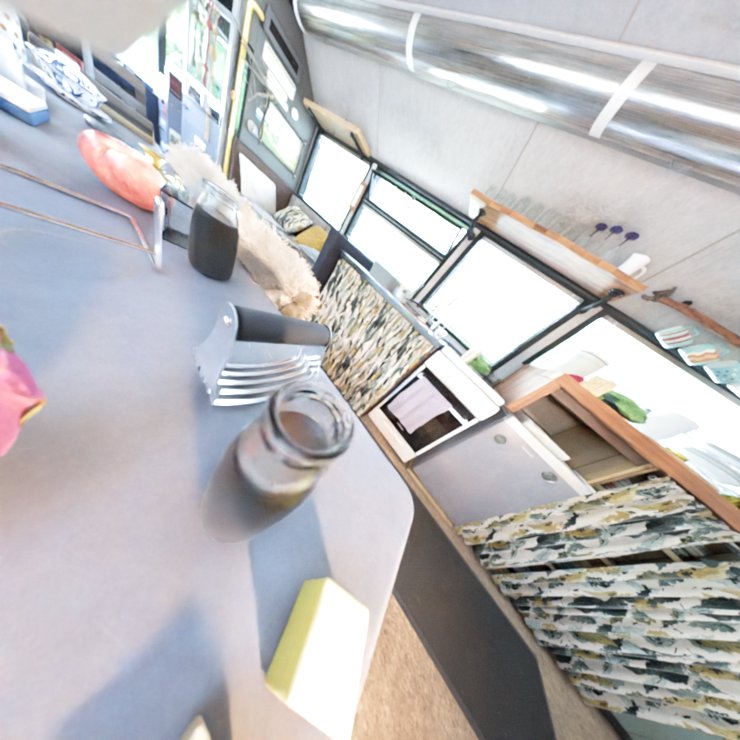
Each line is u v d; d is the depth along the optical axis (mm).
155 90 1854
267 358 256
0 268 140
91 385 127
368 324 1250
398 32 999
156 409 141
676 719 756
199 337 209
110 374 138
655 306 933
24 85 314
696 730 757
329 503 173
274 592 115
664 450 714
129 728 70
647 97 616
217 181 515
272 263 406
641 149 691
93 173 297
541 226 988
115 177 267
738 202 654
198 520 116
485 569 1153
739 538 623
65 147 297
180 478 123
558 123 838
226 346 139
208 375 151
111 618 81
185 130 1819
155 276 230
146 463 119
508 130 975
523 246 1171
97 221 232
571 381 798
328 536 154
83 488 98
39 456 97
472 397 994
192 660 86
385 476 243
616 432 761
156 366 161
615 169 801
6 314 125
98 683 72
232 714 83
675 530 698
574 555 864
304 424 108
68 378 123
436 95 1118
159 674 79
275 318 156
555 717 810
